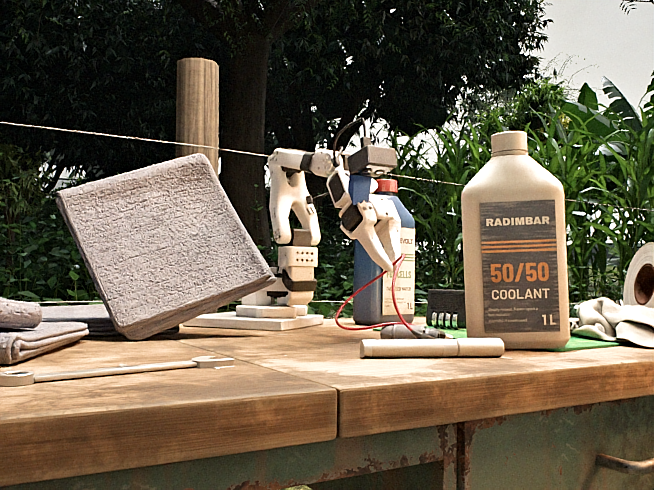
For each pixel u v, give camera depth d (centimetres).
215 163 118.3
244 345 66.7
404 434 49.7
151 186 78.0
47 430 32.4
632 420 64.9
